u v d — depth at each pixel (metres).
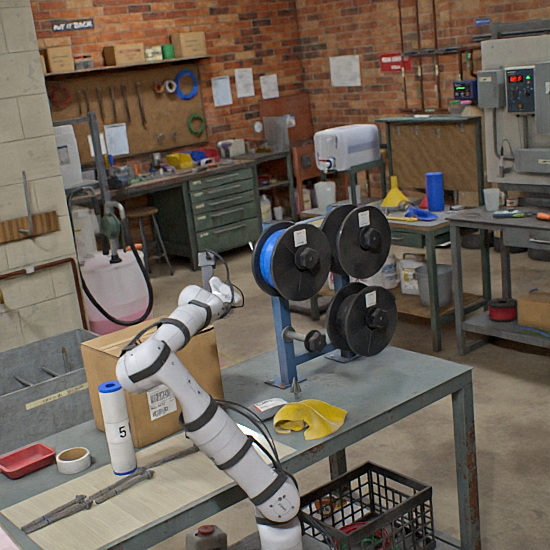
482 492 3.620
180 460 2.332
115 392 2.224
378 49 8.313
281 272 2.521
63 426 3.774
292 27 9.044
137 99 7.972
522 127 4.923
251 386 2.791
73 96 7.566
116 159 7.952
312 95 9.199
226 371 2.947
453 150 5.409
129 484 2.205
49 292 4.311
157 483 2.220
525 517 3.403
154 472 2.255
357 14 8.402
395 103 8.328
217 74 8.528
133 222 8.163
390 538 2.924
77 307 4.423
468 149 5.317
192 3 8.229
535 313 4.814
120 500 2.155
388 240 2.794
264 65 8.882
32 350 4.227
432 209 5.403
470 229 5.342
